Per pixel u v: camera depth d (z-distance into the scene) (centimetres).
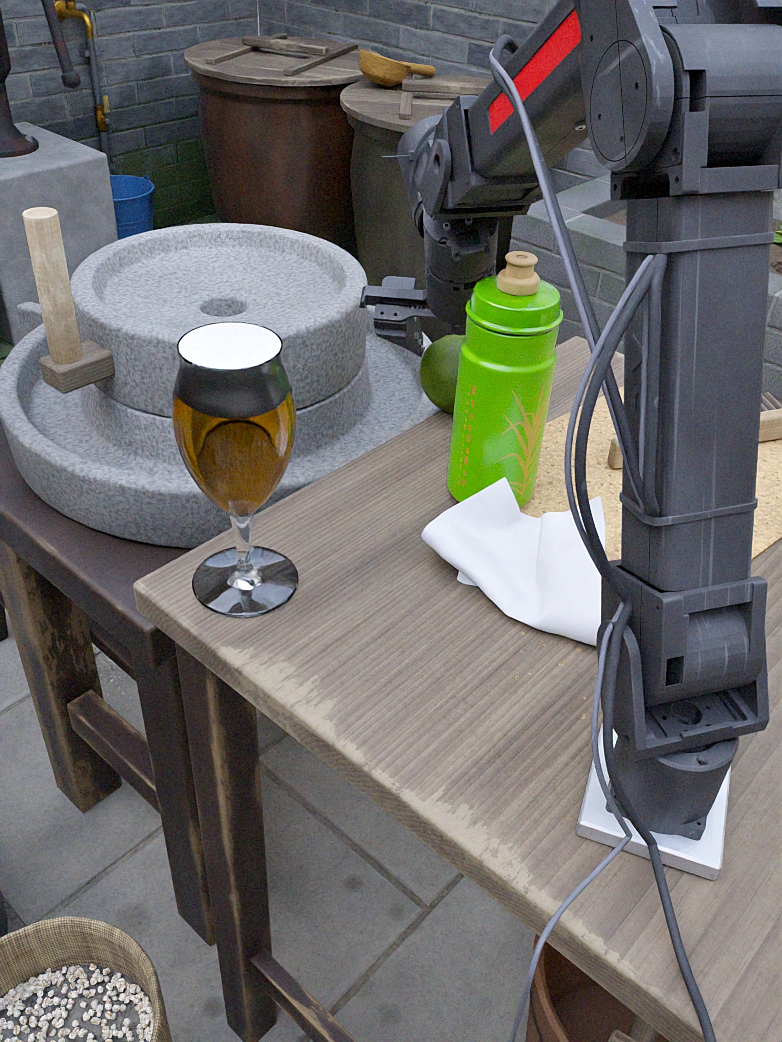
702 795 49.5
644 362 41.6
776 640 66.3
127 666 115.0
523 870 50.9
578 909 49.2
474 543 70.1
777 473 82.9
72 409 97.9
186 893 116.1
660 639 45.0
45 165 229.6
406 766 56.1
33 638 112.9
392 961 119.5
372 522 75.1
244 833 85.2
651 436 42.0
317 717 58.8
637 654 46.4
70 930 92.1
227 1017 110.5
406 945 121.2
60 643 115.6
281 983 96.7
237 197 271.6
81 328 89.0
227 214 279.0
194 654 65.8
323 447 93.9
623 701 47.6
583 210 211.0
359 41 285.5
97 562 84.7
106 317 85.1
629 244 43.1
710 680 46.7
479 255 68.4
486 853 51.6
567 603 64.4
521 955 120.9
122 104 286.5
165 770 101.0
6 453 97.9
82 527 88.6
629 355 45.0
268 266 102.3
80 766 129.1
